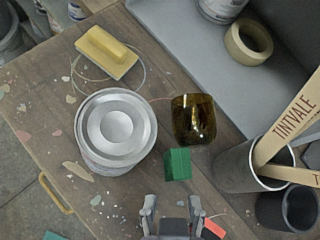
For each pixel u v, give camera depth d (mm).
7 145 1196
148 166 441
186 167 404
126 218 406
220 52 542
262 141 336
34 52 449
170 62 515
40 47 455
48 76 443
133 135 327
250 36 580
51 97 433
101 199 405
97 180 413
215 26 562
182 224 178
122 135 324
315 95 237
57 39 468
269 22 599
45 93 432
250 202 469
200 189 452
